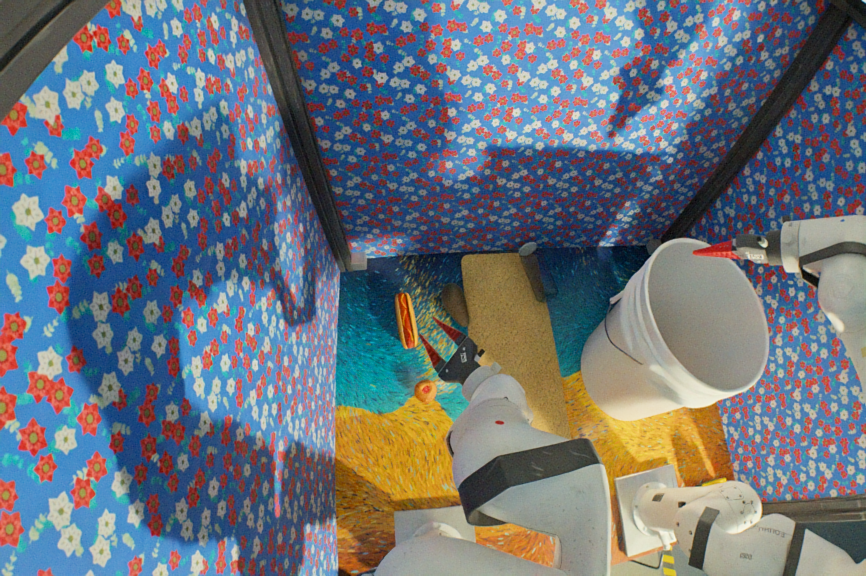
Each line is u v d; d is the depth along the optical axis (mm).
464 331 922
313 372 681
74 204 161
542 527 261
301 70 508
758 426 694
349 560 679
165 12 225
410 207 840
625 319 642
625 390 695
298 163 633
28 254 128
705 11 430
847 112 408
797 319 588
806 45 435
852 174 425
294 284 604
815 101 473
